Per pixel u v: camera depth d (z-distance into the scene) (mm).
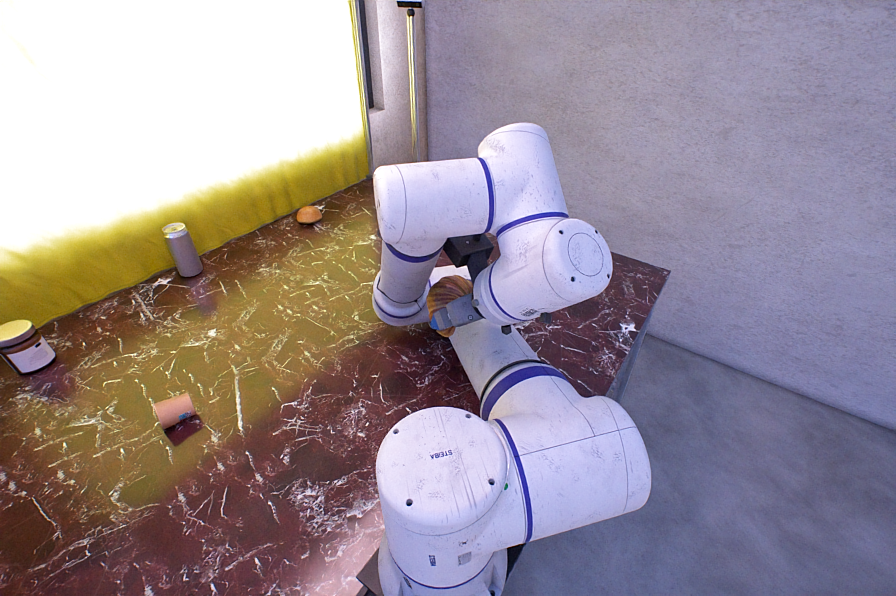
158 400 981
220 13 1269
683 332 2183
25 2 970
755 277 1868
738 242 1841
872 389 1821
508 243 573
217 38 1288
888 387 1786
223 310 1234
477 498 486
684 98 1707
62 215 1137
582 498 539
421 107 2393
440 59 2239
